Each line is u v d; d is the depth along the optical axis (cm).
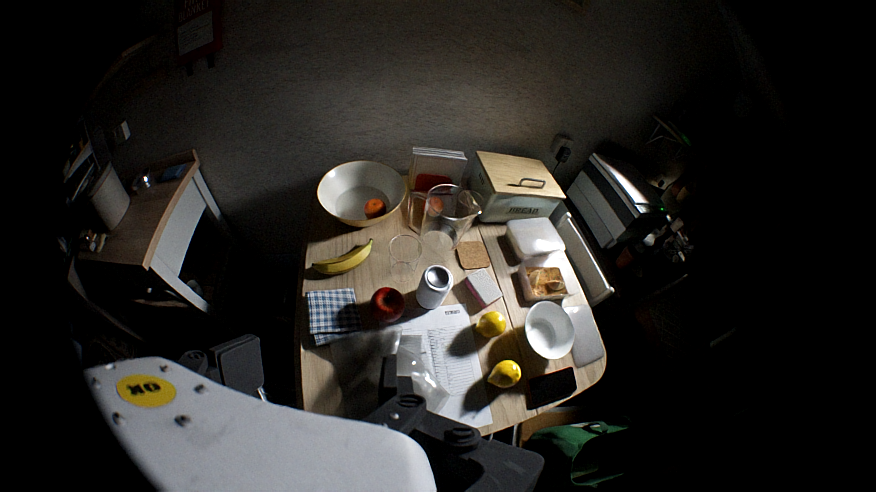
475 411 40.0
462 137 76.0
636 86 60.8
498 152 83.5
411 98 61.9
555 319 53.8
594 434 36.5
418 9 41.0
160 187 41.7
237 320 86.2
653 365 117.8
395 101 61.7
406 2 39.0
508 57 54.5
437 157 68.1
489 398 42.2
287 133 60.5
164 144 41.7
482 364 47.2
